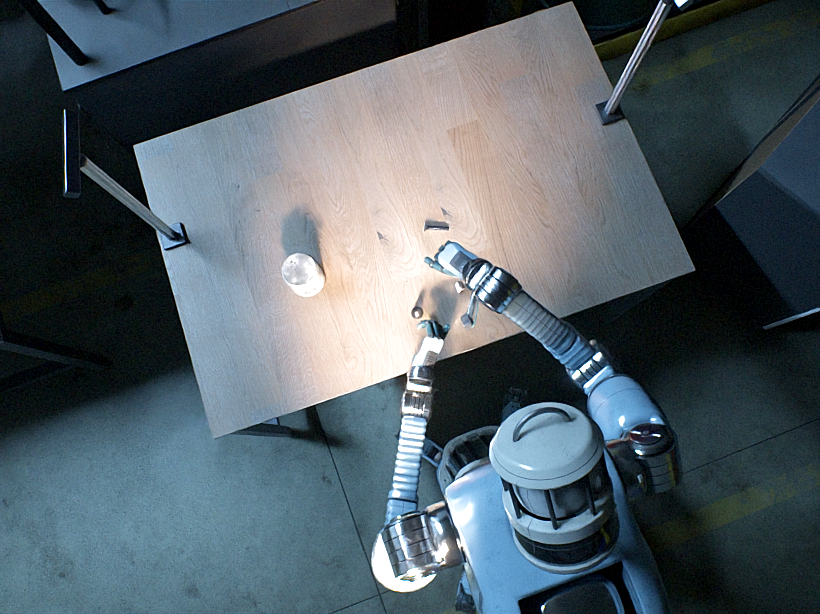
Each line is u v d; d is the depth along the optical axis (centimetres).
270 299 173.1
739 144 264.7
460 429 244.9
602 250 173.0
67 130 125.7
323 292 173.0
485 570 104.8
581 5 249.7
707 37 275.0
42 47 283.9
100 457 246.8
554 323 129.6
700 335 249.3
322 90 185.1
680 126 267.0
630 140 179.2
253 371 169.3
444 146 180.4
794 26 274.8
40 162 272.6
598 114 180.1
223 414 167.2
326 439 246.1
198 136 183.4
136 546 239.8
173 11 179.7
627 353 248.8
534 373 248.3
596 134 179.8
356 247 175.3
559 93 182.7
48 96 278.8
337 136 182.0
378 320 171.0
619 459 110.8
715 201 229.0
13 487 245.5
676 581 231.6
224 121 184.1
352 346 169.8
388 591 234.4
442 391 248.0
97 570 238.4
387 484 241.6
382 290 172.6
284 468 243.9
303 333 170.9
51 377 253.7
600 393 127.6
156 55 177.0
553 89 183.0
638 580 103.0
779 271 204.5
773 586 230.2
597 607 105.6
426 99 183.5
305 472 243.4
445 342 169.3
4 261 264.1
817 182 173.0
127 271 261.6
